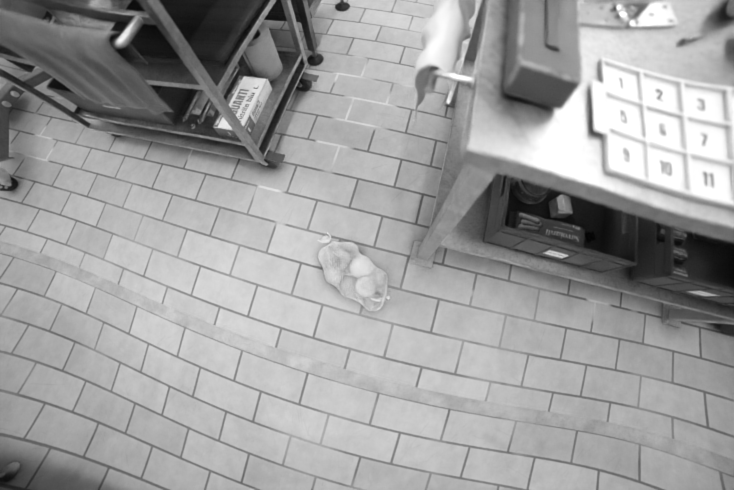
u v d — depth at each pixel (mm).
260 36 1007
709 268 865
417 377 1086
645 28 428
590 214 924
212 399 1072
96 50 506
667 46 420
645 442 985
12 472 1002
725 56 411
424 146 1316
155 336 1134
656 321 1098
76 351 1118
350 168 1297
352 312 1152
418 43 1471
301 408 1064
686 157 358
